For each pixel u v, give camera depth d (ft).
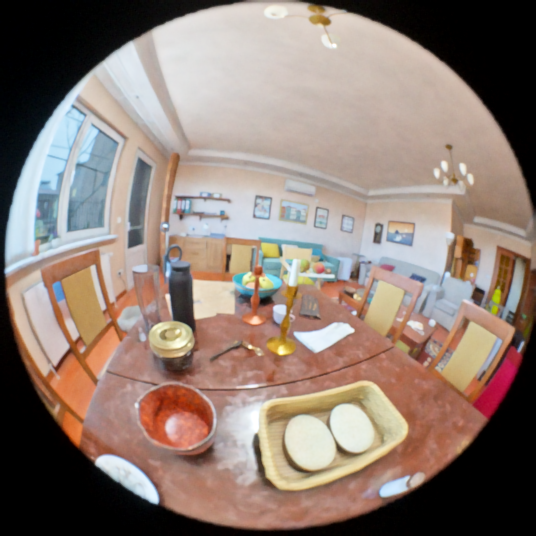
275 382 1.037
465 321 5.718
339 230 15.355
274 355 1.346
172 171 7.876
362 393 0.781
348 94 3.027
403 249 11.295
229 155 9.734
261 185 12.342
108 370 0.632
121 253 5.520
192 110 4.522
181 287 1.272
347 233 15.715
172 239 10.132
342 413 0.659
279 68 2.378
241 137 7.620
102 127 1.846
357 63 1.420
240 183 11.862
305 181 13.159
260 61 2.061
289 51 1.554
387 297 2.663
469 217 6.535
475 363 0.655
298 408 0.712
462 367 0.870
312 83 2.932
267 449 0.388
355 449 0.383
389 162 6.907
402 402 0.690
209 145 8.544
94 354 2.202
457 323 1.287
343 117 4.512
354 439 0.454
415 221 9.929
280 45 1.317
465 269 8.328
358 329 1.861
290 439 0.506
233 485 0.218
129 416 0.404
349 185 12.795
